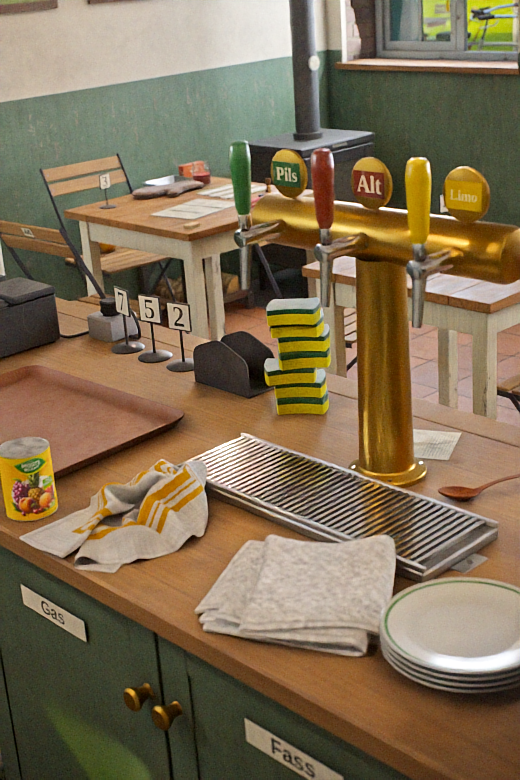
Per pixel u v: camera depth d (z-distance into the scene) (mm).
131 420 2040
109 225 4428
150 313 2325
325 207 1545
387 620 1326
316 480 1717
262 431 1965
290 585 1430
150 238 4350
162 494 1661
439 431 1913
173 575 1534
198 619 1430
